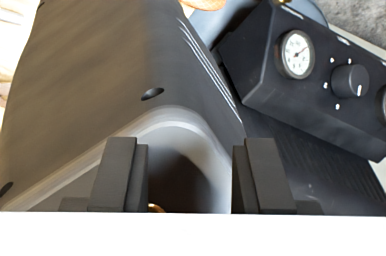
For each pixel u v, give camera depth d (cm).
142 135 18.0
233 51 110.8
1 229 8.7
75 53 25.9
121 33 24.6
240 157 15.5
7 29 73.2
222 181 18.5
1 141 23.5
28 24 73.4
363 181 115.5
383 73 119.4
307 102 110.4
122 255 8.0
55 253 8.1
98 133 19.2
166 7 25.5
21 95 25.8
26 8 72.1
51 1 34.8
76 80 23.6
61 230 8.7
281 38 106.7
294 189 104.4
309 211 14.9
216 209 18.7
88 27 27.6
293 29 109.0
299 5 122.5
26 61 28.9
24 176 19.9
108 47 24.3
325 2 204.6
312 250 8.1
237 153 15.7
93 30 26.9
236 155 15.6
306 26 110.4
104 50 24.3
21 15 70.8
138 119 18.4
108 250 8.2
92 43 25.7
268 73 106.4
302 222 8.8
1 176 21.0
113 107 20.0
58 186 18.4
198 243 8.3
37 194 18.6
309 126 113.5
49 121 22.1
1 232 8.6
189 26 26.7
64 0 33.4
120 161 14.9
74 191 18.4
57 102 23.0
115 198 13.2
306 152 110.0
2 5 71.4
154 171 18.3
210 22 119.2
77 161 18.6
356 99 116.0
